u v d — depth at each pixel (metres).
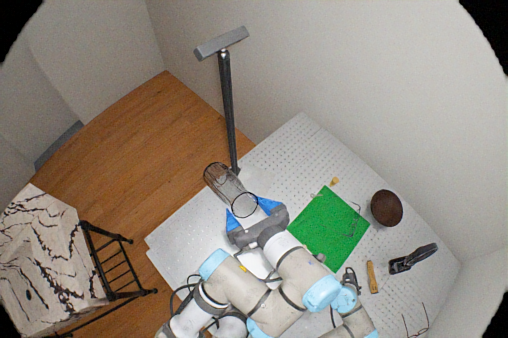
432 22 0.389
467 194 0.648
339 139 1.135
